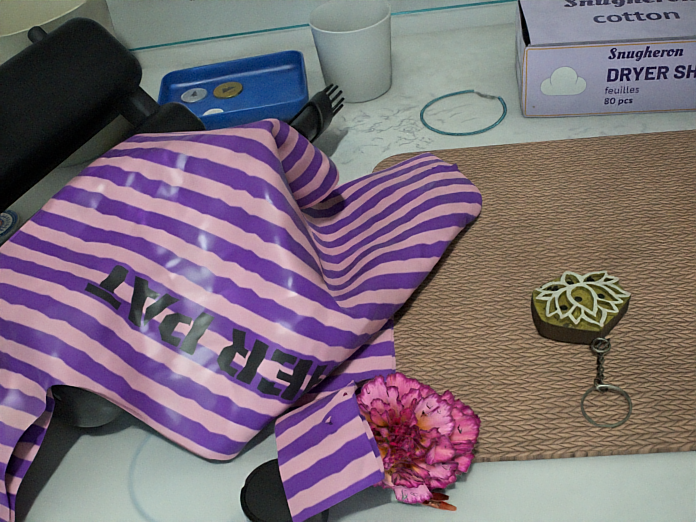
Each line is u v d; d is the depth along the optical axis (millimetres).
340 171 563
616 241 466
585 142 540
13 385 380
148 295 394
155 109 543
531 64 545
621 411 381
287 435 369
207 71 671
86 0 551
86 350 368
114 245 400
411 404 341
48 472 410
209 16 699
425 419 348
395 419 342
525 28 612
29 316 369
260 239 386
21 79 470
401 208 483
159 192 414
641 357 403
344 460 339
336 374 420
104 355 373
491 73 631
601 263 455
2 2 618
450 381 410
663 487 354
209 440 385
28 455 381
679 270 442
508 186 517
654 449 365
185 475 397
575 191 504
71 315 371
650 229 469
